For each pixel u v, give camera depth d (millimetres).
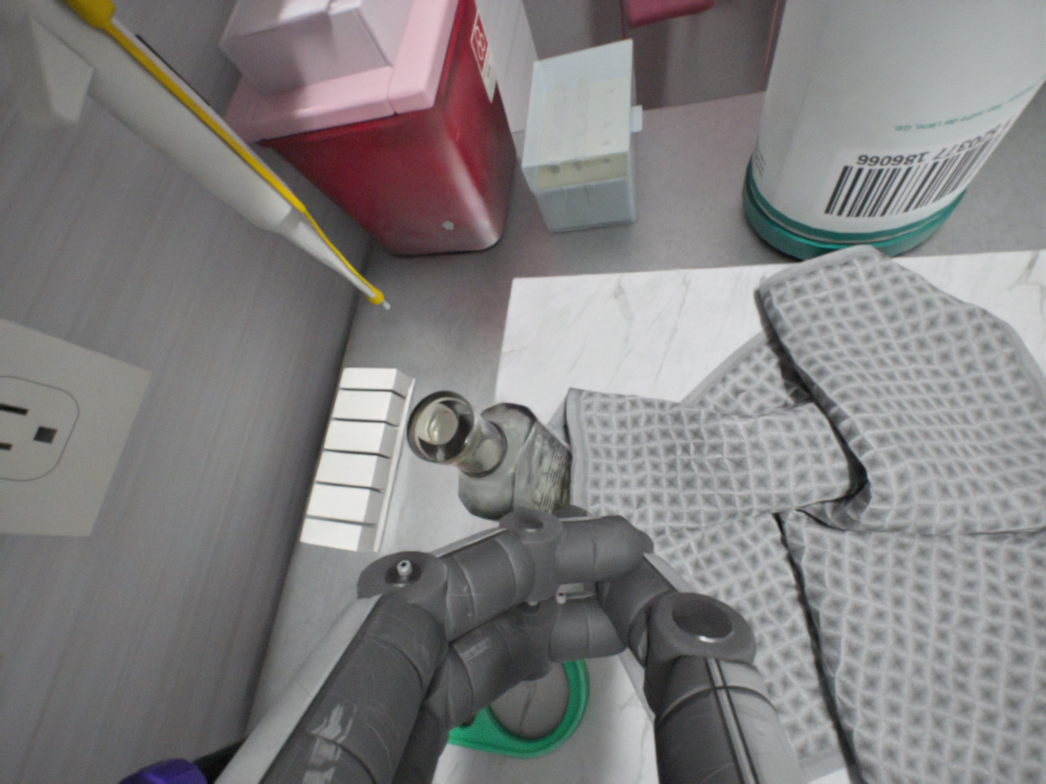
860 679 191
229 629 286
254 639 303
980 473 194
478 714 237
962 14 149
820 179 224
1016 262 239
